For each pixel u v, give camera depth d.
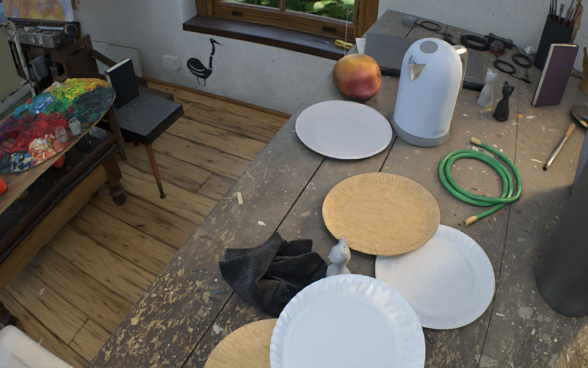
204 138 2.213
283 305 0.670
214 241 0.779
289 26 2.108
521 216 0.812
